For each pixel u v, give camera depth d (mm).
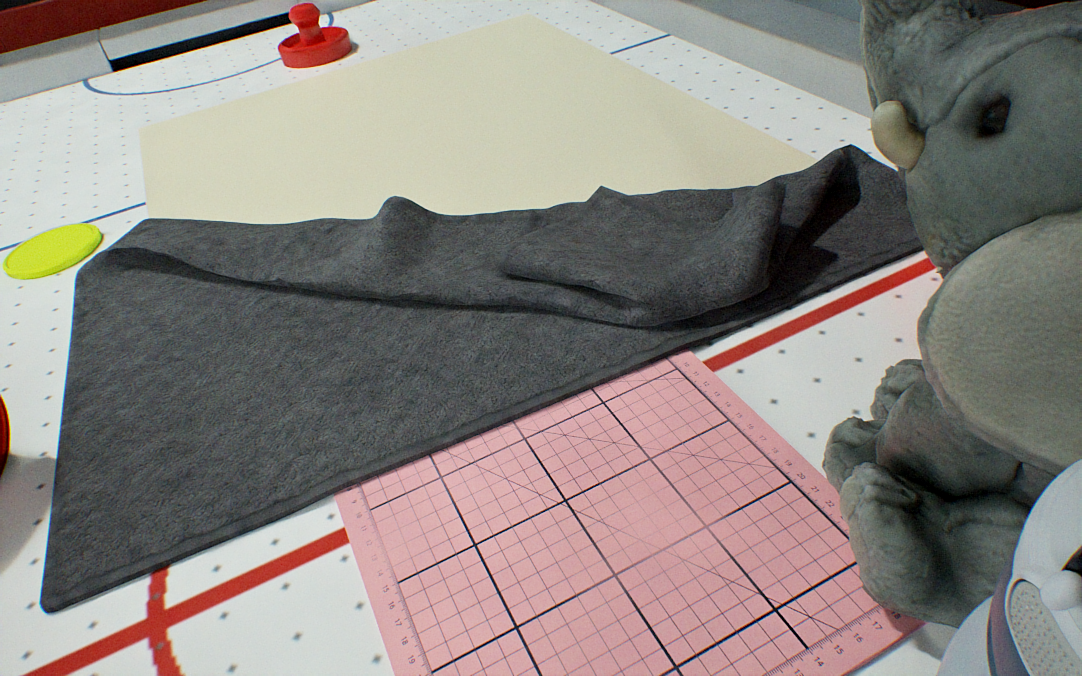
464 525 383
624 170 654
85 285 623
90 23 1818
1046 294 221
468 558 368
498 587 353
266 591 373
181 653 353
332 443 436
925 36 262
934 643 309
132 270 628
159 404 489
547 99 798
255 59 1052
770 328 471
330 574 375
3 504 445
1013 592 115
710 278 472
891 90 273
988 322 234
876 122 265
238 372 504
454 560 368
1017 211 233
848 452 350
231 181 749
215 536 399
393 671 329
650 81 796
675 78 795
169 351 533
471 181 678
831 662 305
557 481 397
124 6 1830
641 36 908
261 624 359
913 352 438
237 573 384
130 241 670
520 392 447
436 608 349
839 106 692
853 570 335
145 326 563
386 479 415
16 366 554
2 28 1750
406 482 411
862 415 407
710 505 372
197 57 1099
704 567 346
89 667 354
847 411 410
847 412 410
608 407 433
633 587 344
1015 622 114
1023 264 224
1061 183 221
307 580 375
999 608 125
